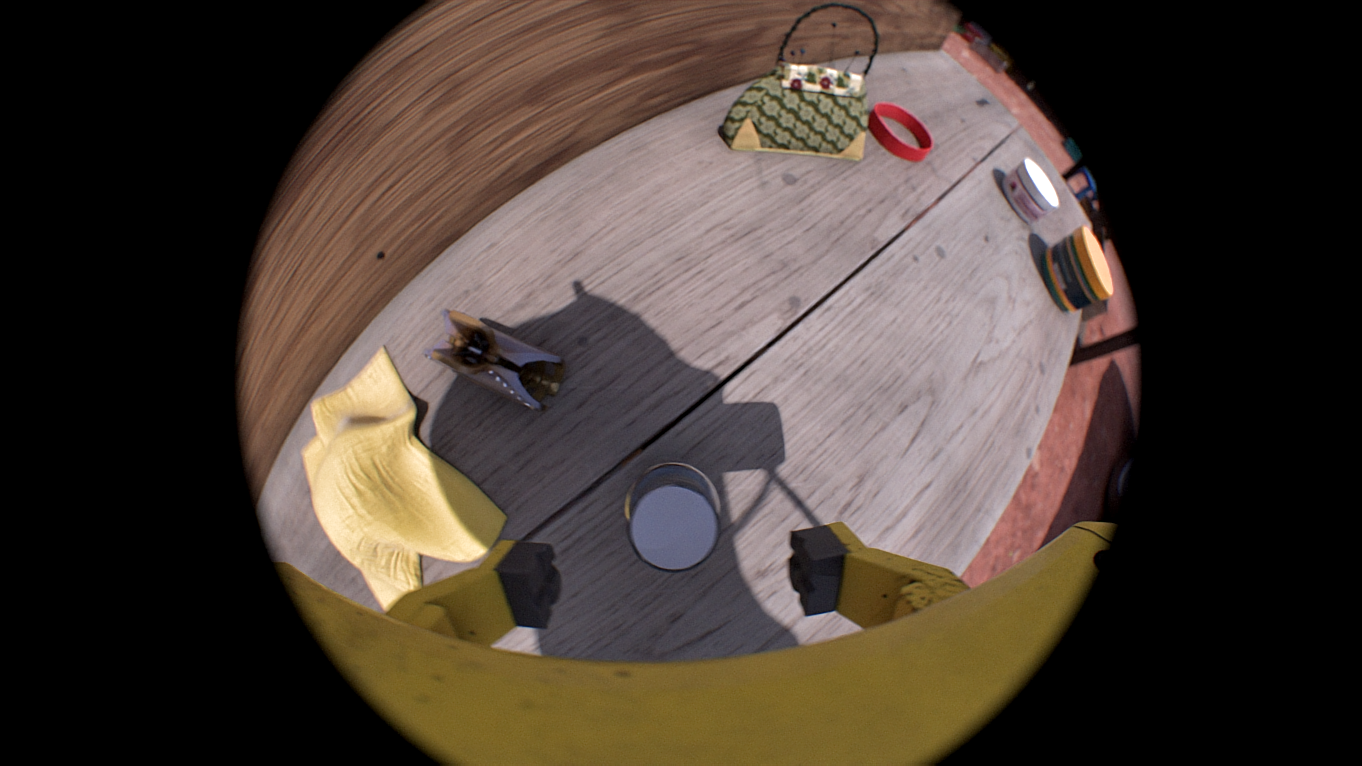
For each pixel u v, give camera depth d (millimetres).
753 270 216
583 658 166
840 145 228
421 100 107
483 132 154
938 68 314
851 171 240
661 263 213
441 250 204
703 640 173
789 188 231
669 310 208
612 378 198
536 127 178
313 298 134
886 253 227
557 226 215
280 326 118
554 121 183
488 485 182
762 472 194
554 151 207
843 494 194
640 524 92
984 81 1678
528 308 203
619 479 189
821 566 69
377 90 81
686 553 91
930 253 231
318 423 154
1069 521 974
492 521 177
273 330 113
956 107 290
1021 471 203
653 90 210
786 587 182
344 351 187
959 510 195
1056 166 1551
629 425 194
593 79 171
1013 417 211
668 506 94
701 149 234
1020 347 224
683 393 199
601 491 187
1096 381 1138
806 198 230
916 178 247
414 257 189
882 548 188
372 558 137
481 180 184
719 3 155
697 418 197
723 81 239
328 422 158
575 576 177
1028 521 968
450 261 207
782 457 196
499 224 213
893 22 235
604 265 211
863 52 281
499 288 205
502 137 167
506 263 208
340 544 121
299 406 170
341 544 121
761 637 175
